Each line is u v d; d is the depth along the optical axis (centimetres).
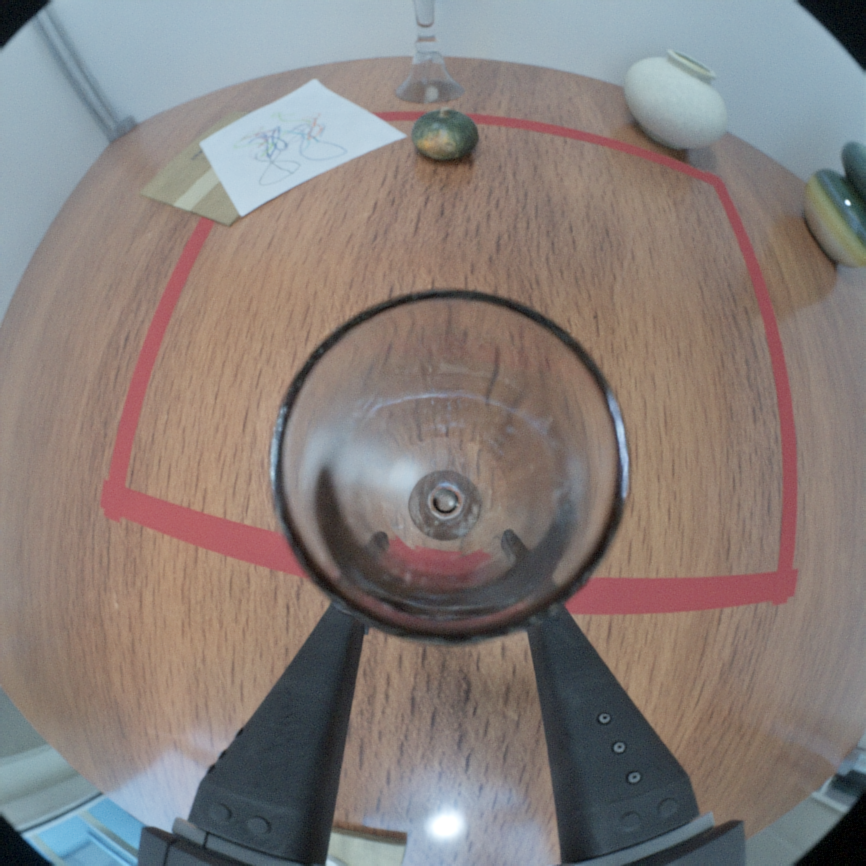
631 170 33.5
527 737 21.4
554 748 6.3
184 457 27.8
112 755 20.1
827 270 30.0
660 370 27.5
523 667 22.9
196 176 36.7
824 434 24.8
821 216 26.1
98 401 29.9
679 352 27.7
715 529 24.1
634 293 29.2
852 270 30.3
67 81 22.4
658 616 23.0
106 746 20.4
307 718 6.6
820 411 25.4
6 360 34.0
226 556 25.8
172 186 36.8
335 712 7.1
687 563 23.7
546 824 18.5
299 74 44.0
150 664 23.5
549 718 7.1
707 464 25.4
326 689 7.5
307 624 24.4
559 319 28.9
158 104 45.4
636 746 5.0
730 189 33.3
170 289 32.2
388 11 33.0
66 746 19.3
